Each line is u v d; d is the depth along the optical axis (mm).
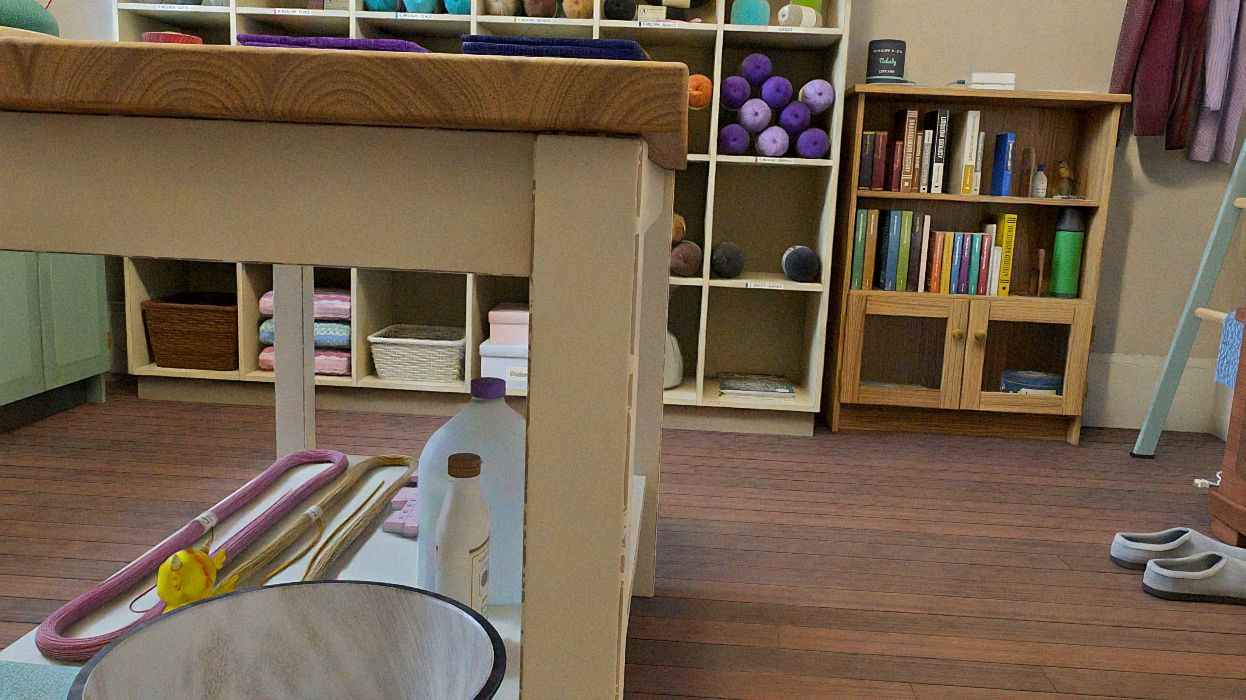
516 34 2921
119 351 3303
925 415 2969
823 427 2993
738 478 2435
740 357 3173
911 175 2846
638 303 486
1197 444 2984
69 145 488
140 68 439
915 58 3016
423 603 900
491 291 3120
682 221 2831
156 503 2078
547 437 482
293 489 1527
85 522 1952
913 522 2166
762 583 1797
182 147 485
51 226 495
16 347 2485
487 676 762
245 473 2304
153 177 488
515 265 485
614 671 501
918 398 2897
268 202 487
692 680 1435
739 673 1462
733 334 3162
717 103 2703
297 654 899
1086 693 1448
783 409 2837
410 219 484
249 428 2698
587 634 498
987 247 2855
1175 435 3087
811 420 2867
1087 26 2972
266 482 1511
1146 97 2866
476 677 809
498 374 2888
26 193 493
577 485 485
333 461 1657
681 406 2883
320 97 437
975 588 1817
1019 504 2326
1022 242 3055
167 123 483
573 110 432
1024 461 2706
